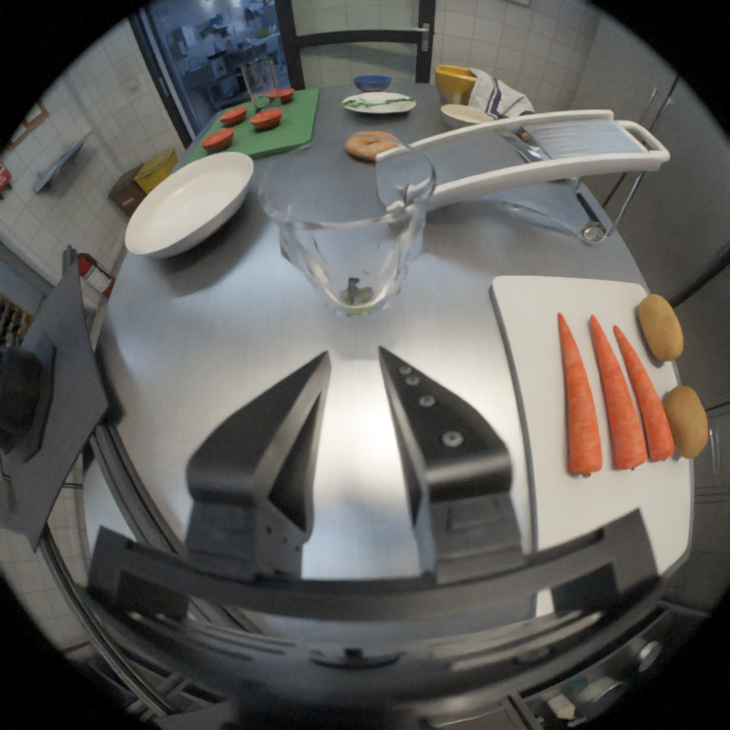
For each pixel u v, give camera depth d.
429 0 0.532
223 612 0.162
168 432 0.239
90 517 0.199
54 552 0.158
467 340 0.262
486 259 0.294
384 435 0.236
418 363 0.256
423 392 0.080
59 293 0.278
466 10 0.635
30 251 0.690
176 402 0.249
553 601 0.053
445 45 0.938
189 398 0.250
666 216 0.726
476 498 0.053
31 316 1.283
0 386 0.135
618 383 0.205
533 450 0.213
